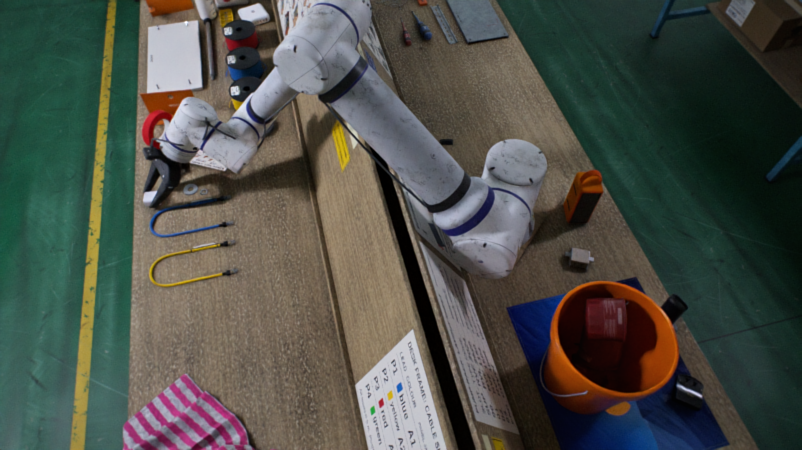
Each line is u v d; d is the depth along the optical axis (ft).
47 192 8.817
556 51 11.003
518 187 4.465
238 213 5.436
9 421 6.794
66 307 7.678
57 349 7.330
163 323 4.761
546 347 4.682
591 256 5.209
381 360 4.065
